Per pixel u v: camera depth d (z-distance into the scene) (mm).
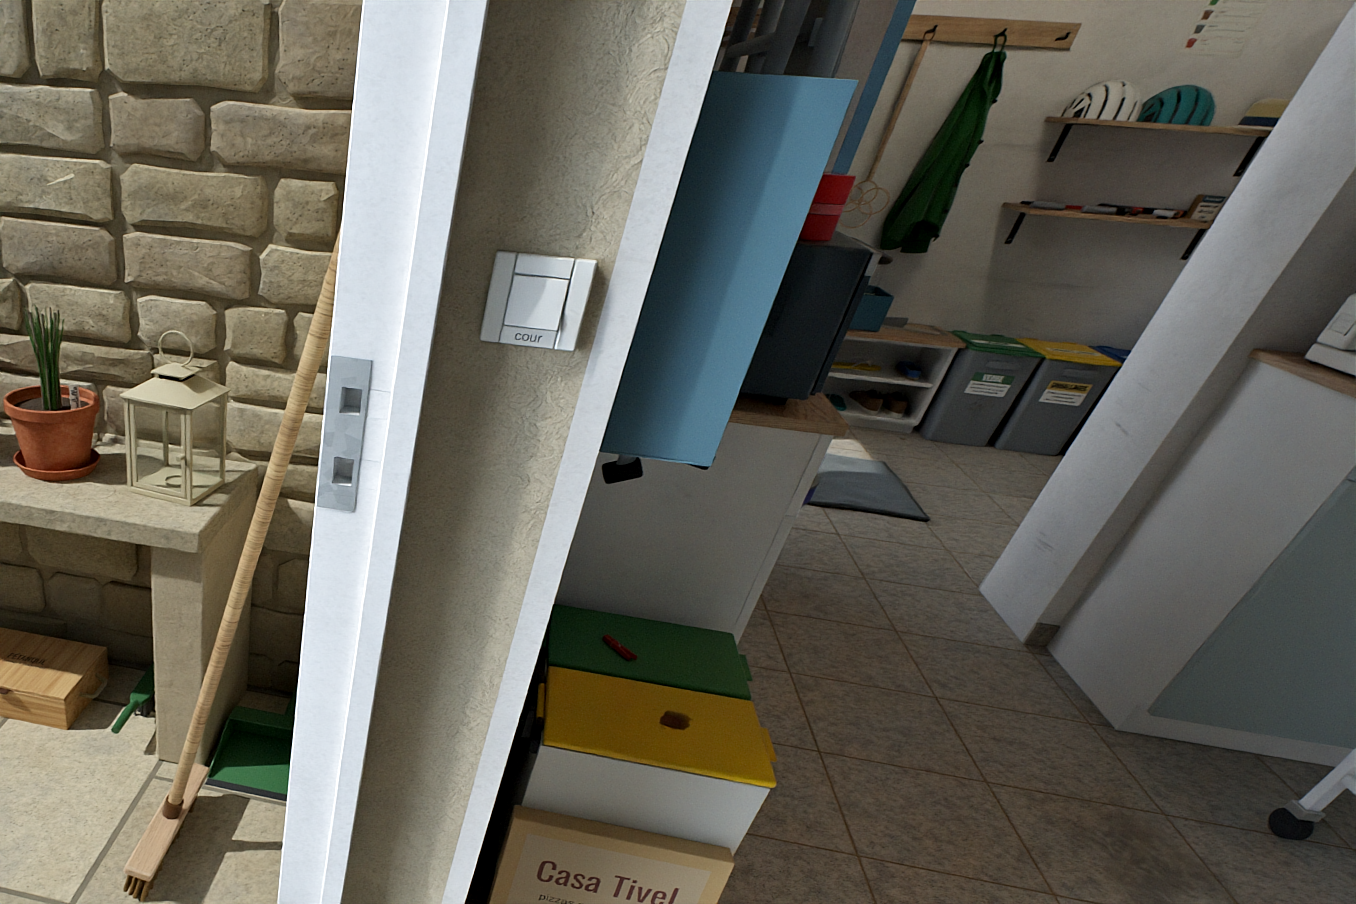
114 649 2107
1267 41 3296
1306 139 1904
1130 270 3778
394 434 829
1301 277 1889
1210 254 2103
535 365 805
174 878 1573
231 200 1467
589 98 682
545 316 768
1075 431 3886
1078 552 2331
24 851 1605
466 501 897
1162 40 3359
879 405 4022
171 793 1533
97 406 1569
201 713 1402
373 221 739
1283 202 1927
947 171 3607
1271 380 1925
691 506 1508
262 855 1633
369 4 655
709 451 838
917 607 2620
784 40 812
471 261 768
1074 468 2421
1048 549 2455
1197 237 3661
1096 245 3757
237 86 1374
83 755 1837
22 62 1421
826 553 2902
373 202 731
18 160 1516
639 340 797
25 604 2084
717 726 1337
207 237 1525
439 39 657
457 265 773
